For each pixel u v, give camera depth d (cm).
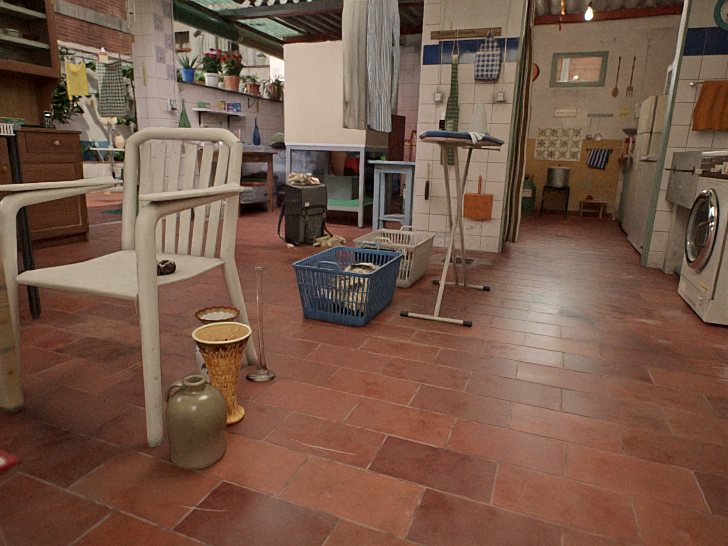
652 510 111.1
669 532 104.7
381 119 256.7
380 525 104.0
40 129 348.3
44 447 126.9
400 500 111.8
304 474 119.7
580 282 316.6
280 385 164.6
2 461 47.9
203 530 101.1
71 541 97.2
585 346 207.9
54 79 374.2
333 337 208.8
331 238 421.5
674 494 116.7
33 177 349.1
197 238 165.4
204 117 571.2
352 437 135.9
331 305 223.4
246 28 645.0
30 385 159.1
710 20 323.8
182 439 116.6
